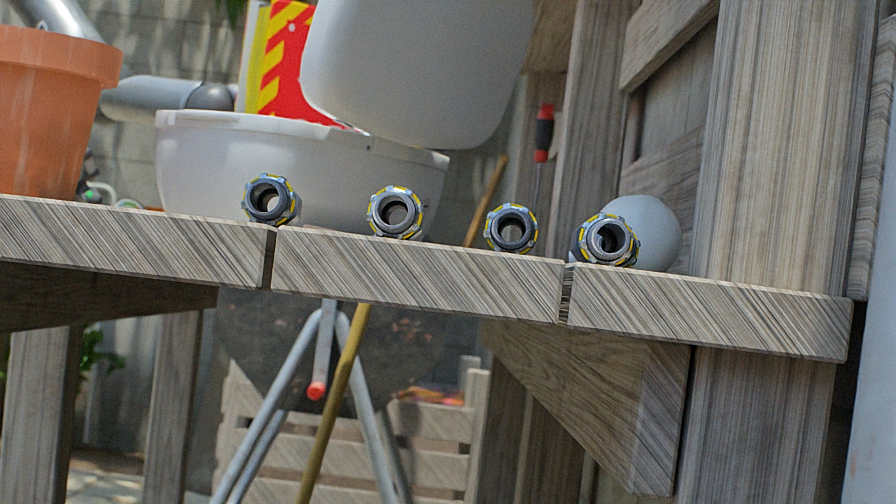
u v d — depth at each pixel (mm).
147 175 6351
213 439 5520
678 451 790
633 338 822
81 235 718
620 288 735
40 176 1198
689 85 1488
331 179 1280
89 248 719
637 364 795
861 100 761
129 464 6057
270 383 3371
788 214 763
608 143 1791
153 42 6315
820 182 763
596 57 1784
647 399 770
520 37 1388
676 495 780
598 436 921
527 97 2813
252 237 723
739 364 766
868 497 502
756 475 771
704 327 739
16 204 715
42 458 1775
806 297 741
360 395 3330
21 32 1153
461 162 6429
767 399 768
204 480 5539
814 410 770
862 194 759
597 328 736
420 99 1304
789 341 742
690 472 768
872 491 501
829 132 761
